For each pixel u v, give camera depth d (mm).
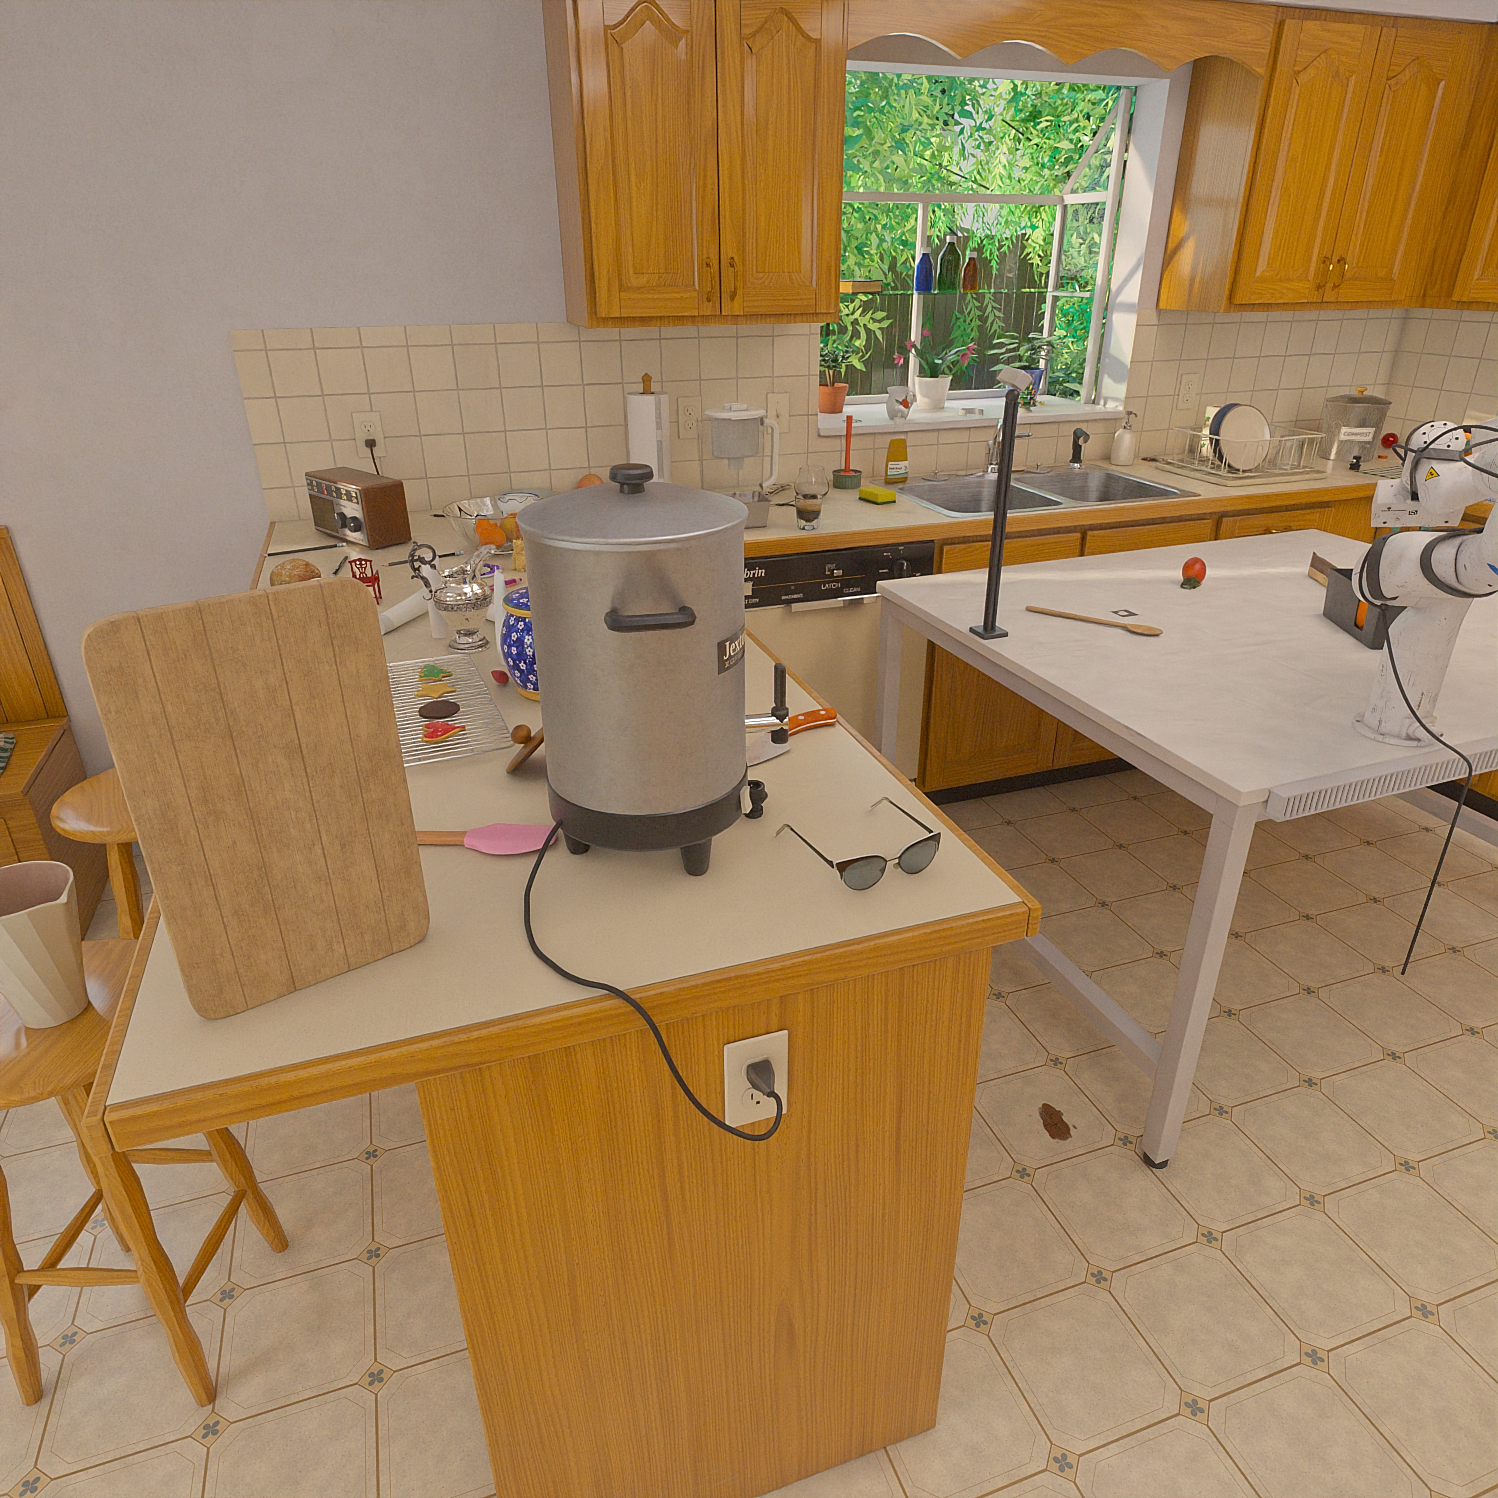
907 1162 1215
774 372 2959
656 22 2244
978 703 2945
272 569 2100
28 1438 1479
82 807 1879
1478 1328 1624
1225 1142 1965
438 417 2708
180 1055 887
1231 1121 2013
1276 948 2514
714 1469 1342
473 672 1702
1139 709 1817
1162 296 3254
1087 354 3485
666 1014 974
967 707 2938
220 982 914
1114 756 3238
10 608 2550
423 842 1198
